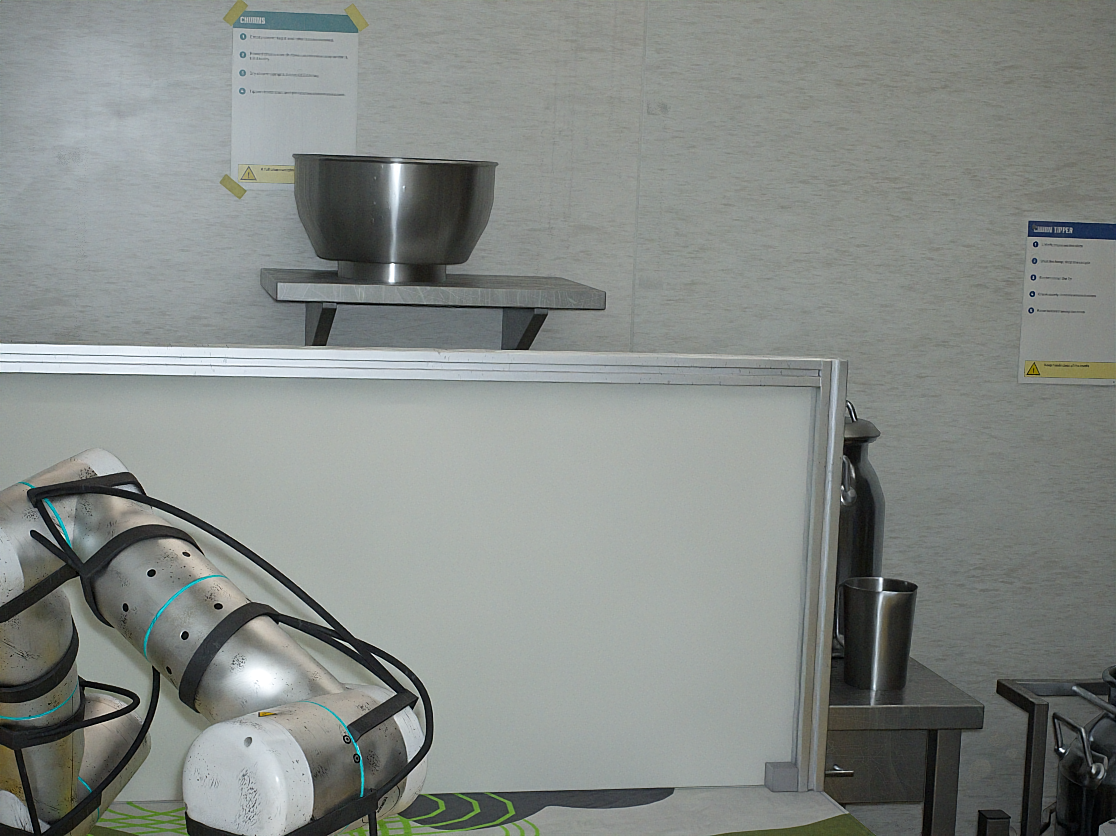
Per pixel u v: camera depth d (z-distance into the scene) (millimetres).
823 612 3246
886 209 4001
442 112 3821
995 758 4176
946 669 4134
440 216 3509
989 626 4141
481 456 3138
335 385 3078
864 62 3959
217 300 3784
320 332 3636
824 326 4005
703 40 3896
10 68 3671
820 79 3947
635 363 3131
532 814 3105
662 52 3885
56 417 2998
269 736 1846
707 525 3227
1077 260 4082
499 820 3071
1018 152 4038
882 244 4008
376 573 3124
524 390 3140
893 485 4069
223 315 3789
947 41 3985
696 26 3891
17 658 2161
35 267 3718
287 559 3093
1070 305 4090
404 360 3055
